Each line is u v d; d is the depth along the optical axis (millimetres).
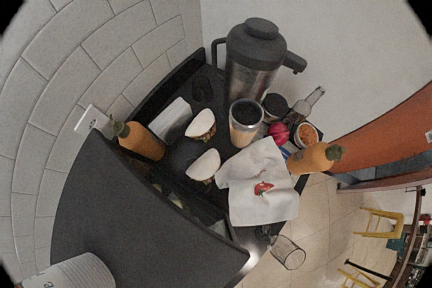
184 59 468
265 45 199
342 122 553
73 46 119
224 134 478
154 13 223
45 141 154
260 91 325
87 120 255
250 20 187
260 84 295
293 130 483
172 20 286
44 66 82
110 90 284
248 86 306
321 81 425
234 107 326
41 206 157
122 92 326
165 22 274
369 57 190
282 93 610
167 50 367
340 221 1165
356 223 1126
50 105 138
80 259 91
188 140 474
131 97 370
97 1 87
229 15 327
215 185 436
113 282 107
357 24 132
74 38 109
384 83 210
